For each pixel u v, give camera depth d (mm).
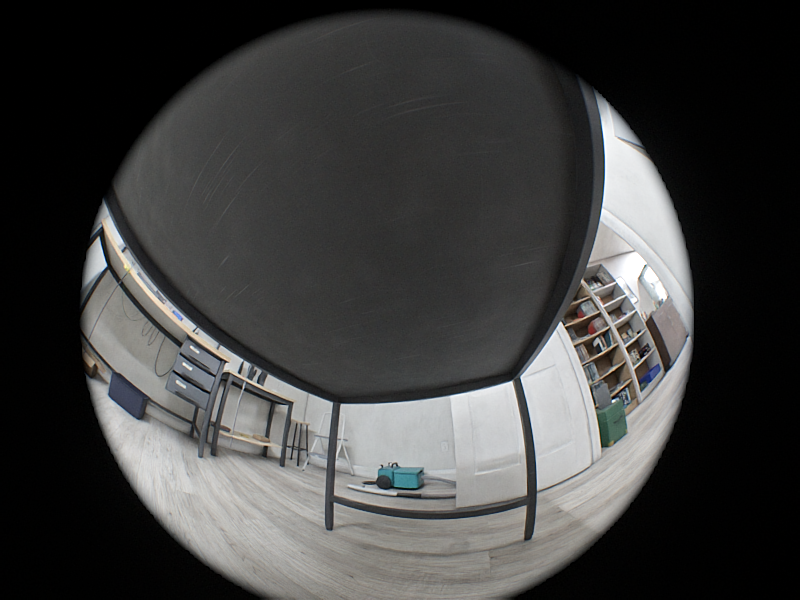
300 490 738
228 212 132
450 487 952
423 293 248
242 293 245
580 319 1142
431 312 280
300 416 2200
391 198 147
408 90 58
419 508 632
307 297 256
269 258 196
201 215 120
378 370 477
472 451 755
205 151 56
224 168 87
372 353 395
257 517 243
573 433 457
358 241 186
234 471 580
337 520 445
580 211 98
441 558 154
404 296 253
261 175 110
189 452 392
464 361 435
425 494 810
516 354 420
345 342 359
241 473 610
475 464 695
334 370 492
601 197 58
